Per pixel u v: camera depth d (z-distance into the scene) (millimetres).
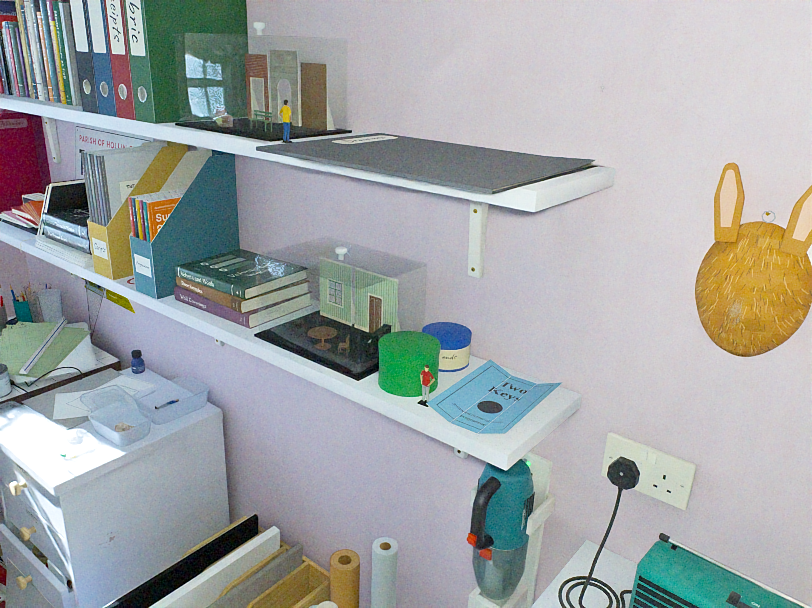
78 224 1692
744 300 894
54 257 1769
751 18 858
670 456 1080
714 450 1039
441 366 1217
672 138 957
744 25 865
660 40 933
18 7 1641
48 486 1539
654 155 979
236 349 1793
